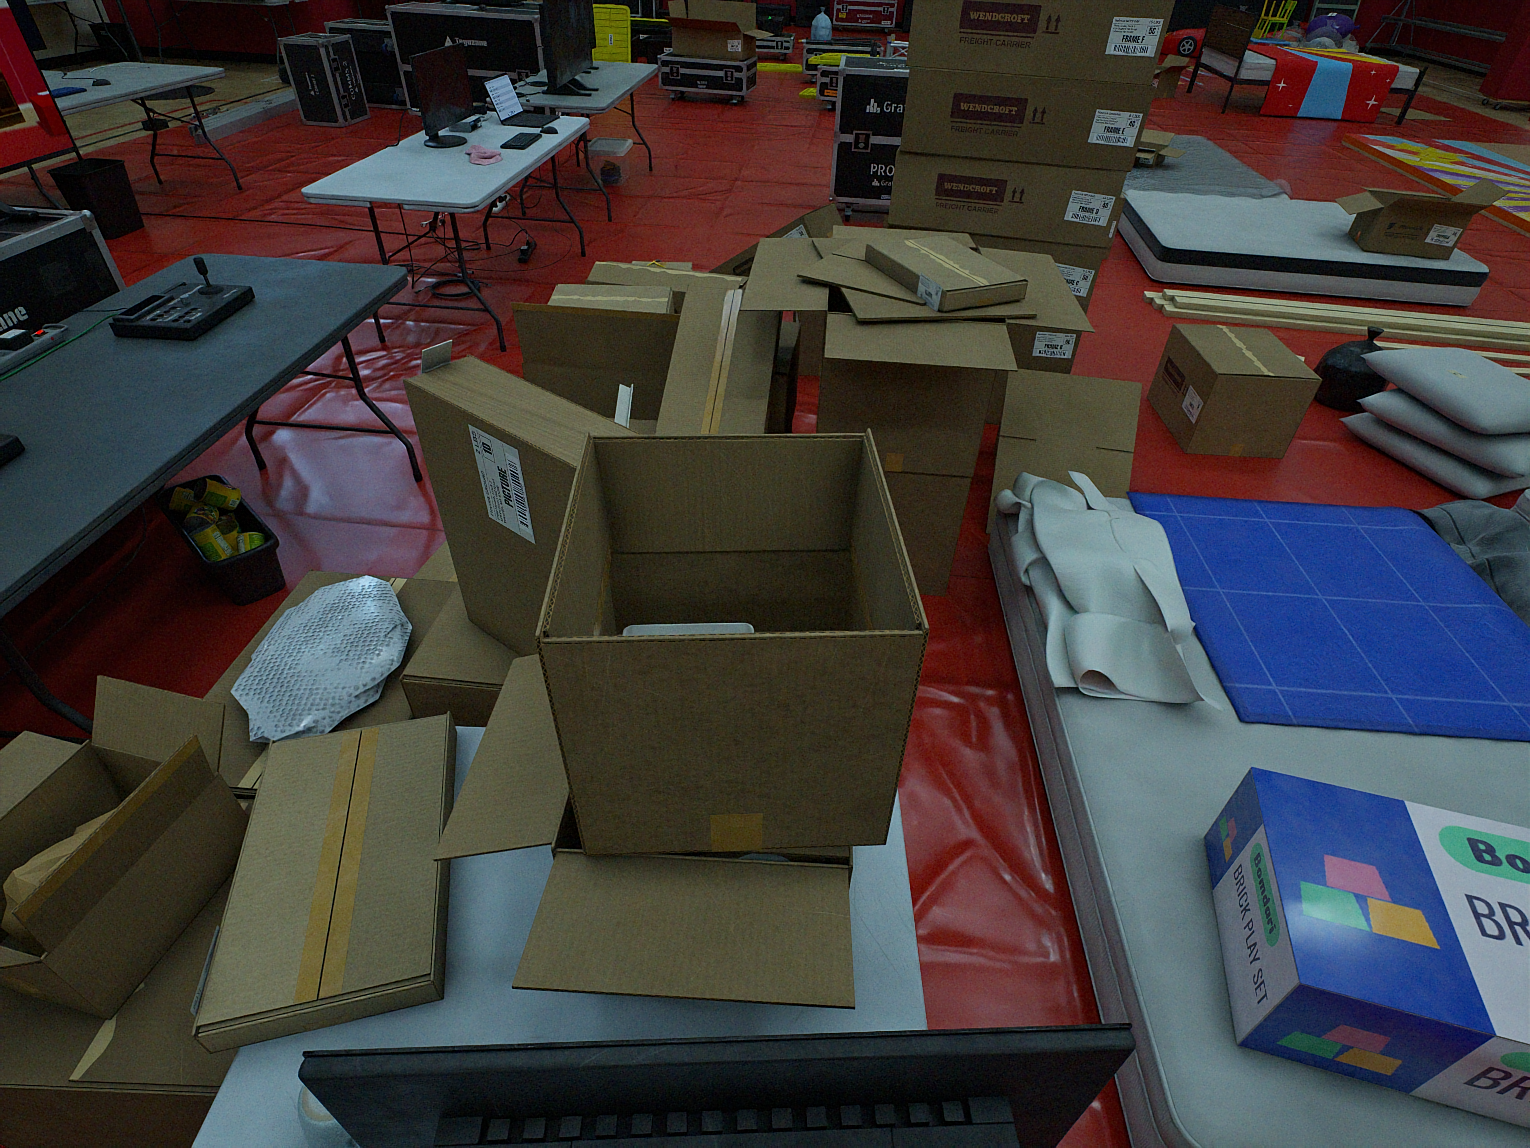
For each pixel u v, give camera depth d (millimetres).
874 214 5985
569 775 686
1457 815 1467
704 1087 541
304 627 1574
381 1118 550
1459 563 2459
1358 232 5030
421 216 5541
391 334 4045
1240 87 11600
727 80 8893
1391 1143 1278
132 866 983
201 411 1930
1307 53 10092
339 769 1102
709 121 8362
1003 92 2786
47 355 2125
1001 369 1894
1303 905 1319
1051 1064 543
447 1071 507
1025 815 2005
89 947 946
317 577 1689
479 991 932
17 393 1964
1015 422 2947
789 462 840
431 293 4480
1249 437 3361
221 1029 850
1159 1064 1375
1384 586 2365
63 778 1093
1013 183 2957
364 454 3175
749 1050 522
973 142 2899
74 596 2487
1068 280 3118
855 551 869
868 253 2290
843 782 714
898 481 2383
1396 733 1935
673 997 655
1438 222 4731
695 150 7344
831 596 968
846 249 2392
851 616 950
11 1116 1003
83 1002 968
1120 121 2762
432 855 1007
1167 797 1774
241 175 6156
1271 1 14974
